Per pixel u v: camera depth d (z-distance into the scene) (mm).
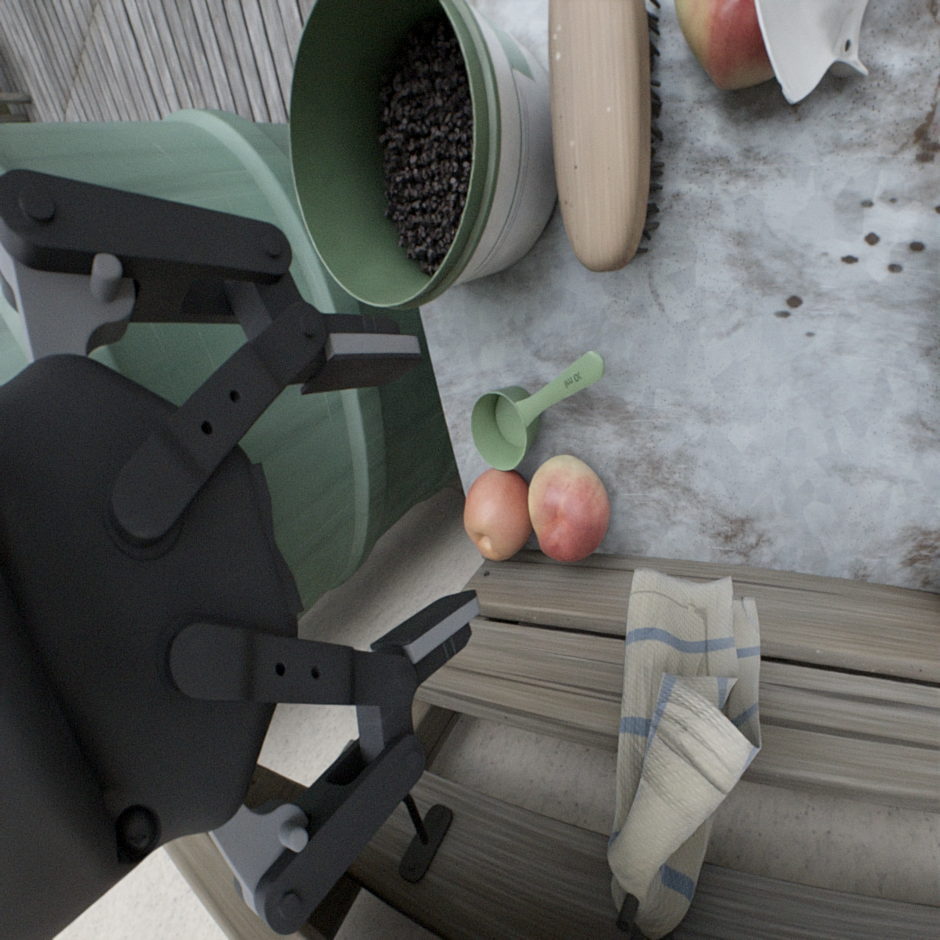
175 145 213
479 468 464
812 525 372
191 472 60
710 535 417
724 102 218
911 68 168
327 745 460
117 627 52
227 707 72
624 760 195
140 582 56
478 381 405
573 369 328
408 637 122
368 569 754
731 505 392
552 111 198
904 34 159
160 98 920
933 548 336
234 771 72
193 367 235
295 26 757
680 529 425
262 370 73
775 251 265
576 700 332
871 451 317
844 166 216
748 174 241
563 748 416
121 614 53
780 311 286
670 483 401
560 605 417
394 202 282
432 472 622
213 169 235
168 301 63
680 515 416
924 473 308
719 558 427
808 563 394
